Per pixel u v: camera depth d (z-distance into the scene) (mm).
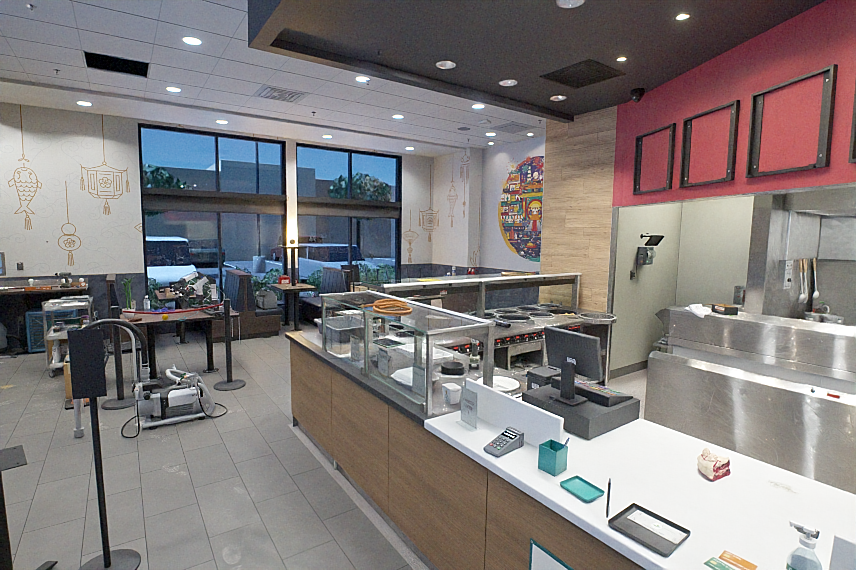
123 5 3549
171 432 3872
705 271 5939
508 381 2779
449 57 3789
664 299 6113
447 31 3296
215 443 3692
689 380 3106
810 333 3076
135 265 7230
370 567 2347
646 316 5877
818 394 2521
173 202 7502
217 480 3141
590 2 2835
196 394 4126
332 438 3265
